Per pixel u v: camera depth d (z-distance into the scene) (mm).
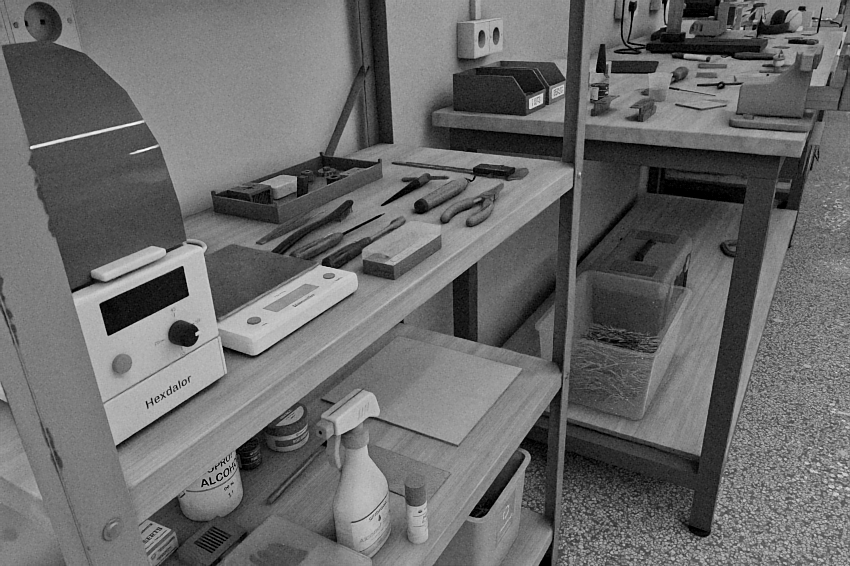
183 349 494
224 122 975
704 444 1420
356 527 818
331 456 770
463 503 937
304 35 1083
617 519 1570
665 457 1512
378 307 648
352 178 991
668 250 2091
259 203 881
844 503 1588
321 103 1150
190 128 926
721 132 1163
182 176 930
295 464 1025
